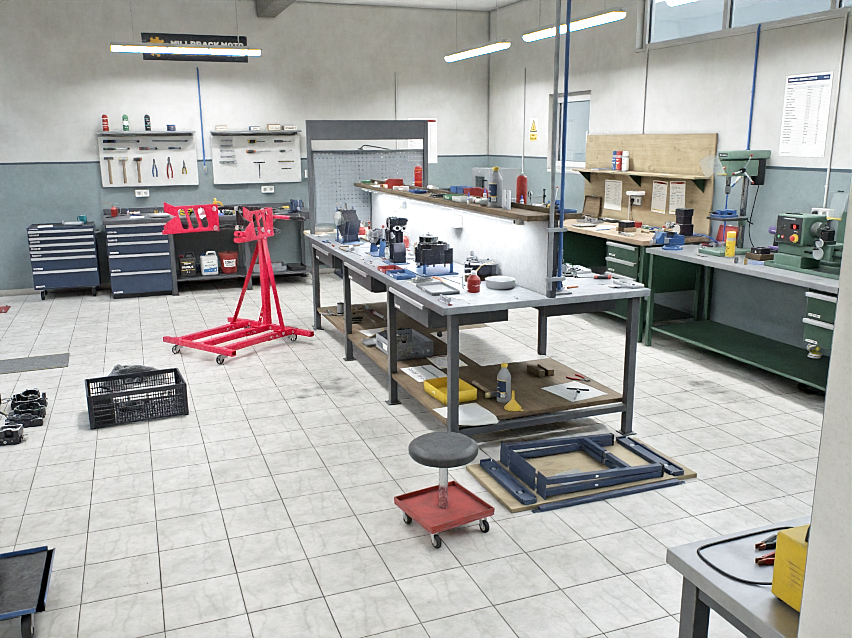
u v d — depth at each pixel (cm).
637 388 549.8
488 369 523.4
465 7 992.8
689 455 434.3
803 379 509.3
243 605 298.6
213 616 291.9
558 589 307.3
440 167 1049.7
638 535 348.1
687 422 484.1
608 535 348.3
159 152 915.9
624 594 303.6
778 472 411.7
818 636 137.0
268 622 288.0
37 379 582.6
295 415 502.1
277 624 286.7
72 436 470.1
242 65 931.4
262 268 678.7
